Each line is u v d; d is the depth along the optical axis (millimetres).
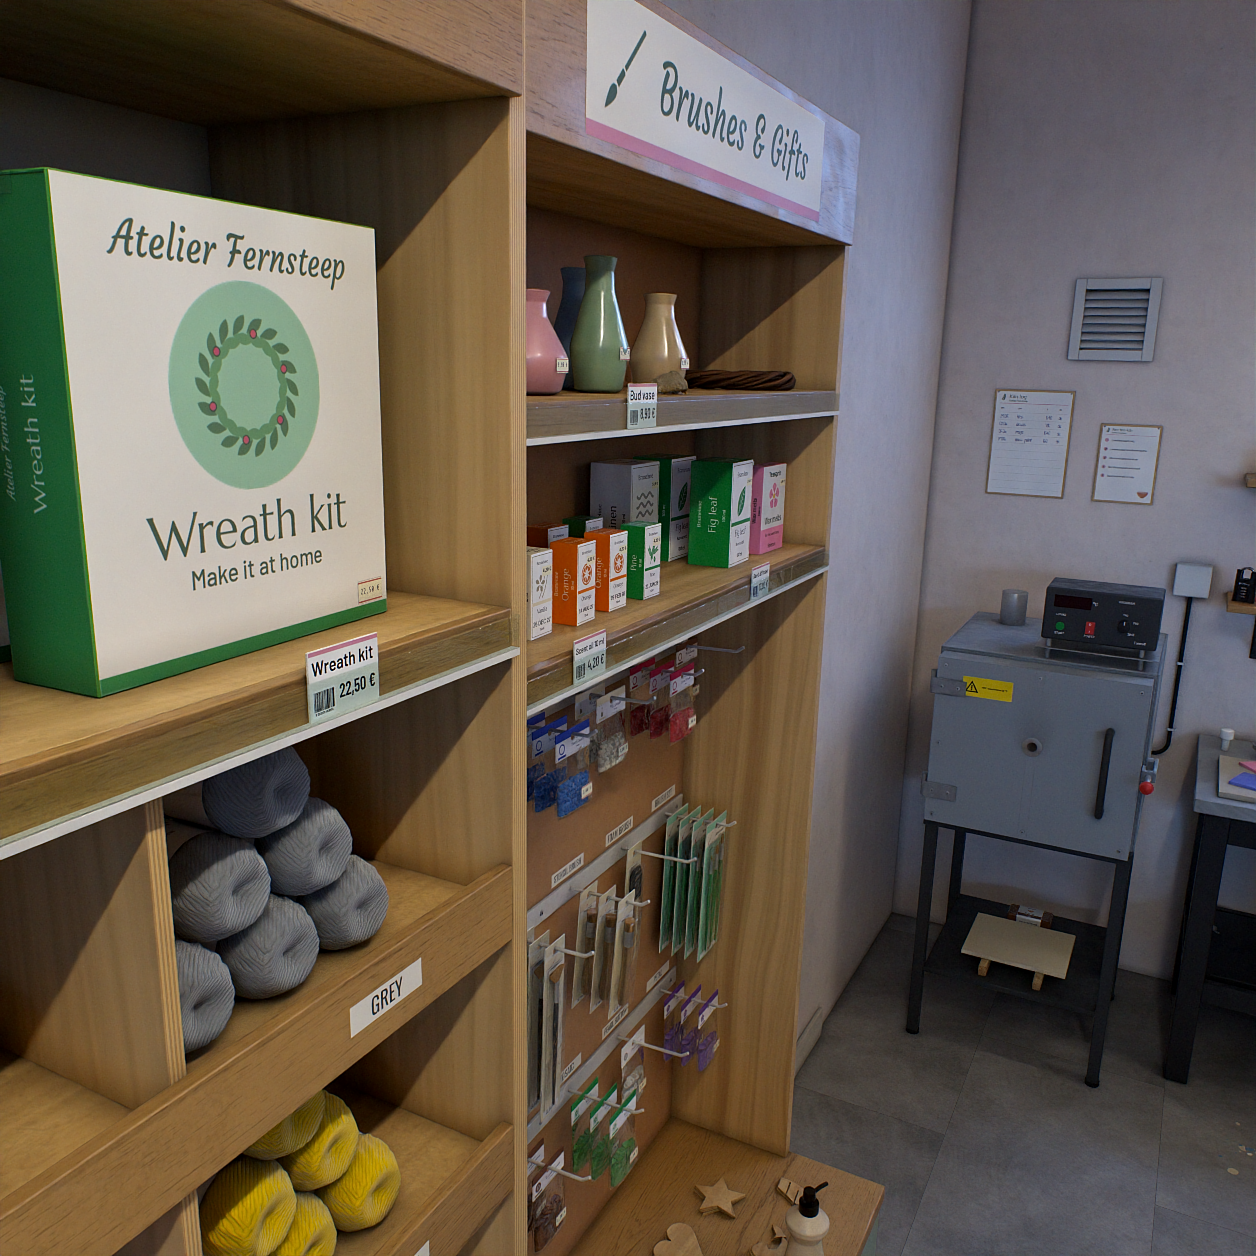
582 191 1163
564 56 884
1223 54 2808
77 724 553
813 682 1776
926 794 2826
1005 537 3305
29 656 611
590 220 1400
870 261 2530
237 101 784
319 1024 701
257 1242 741
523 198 778
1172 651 3153
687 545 1600
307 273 694
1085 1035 3061
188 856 685
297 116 829
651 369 1325
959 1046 2998
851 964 3299
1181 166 2900
